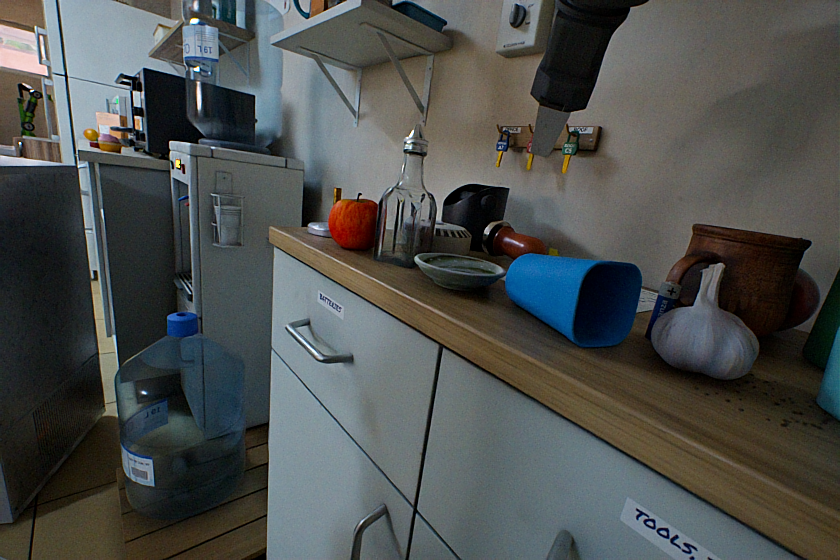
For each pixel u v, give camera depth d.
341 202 0.488
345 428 0.472
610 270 0.308
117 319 1.352
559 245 0.675
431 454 0.349
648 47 0.546
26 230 0.955
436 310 0.320
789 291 0.323
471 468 0.311
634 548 0.217
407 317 0.348
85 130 2.215
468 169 0.819
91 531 0.981
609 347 0.293
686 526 0.196
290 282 0.565
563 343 0.287
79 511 1.028
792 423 0.217
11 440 0.936
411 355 0.359
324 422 0.517
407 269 0.446
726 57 0.482
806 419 0.225
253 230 1.209
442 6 0.836
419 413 0.357
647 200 0.563
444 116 0.859
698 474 0.185
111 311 1.685
